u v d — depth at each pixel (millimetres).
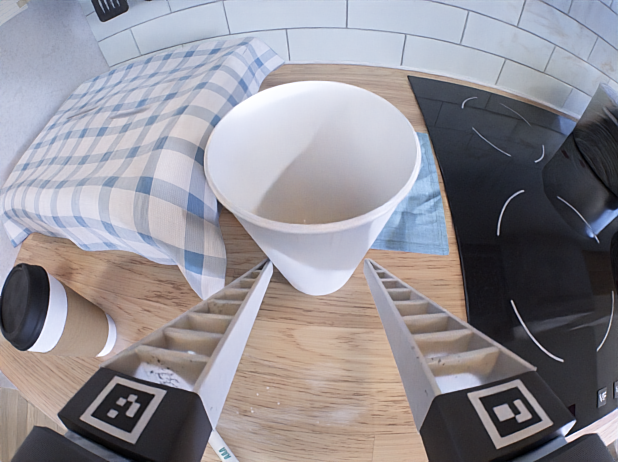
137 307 209
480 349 65
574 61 246
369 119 126
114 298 213
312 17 329
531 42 262
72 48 279
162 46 369
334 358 183
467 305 189
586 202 228
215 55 248
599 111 212
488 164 263
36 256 245
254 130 132
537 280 189
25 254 248
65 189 148
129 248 169
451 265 212
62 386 164
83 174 165
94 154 181
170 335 81
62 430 745
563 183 246
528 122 311
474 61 339
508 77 341
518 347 163
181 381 70
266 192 168
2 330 90
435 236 226
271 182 167
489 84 366
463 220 228
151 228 134
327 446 149
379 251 224
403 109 324
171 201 140
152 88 214
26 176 182
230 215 252
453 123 301
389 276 134
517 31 258
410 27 318
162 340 80
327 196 195
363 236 100
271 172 162
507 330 172
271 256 131
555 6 182
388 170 129
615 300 158
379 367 177
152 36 347
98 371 54
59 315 124
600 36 171
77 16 255
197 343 81
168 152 151
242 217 86
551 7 188
